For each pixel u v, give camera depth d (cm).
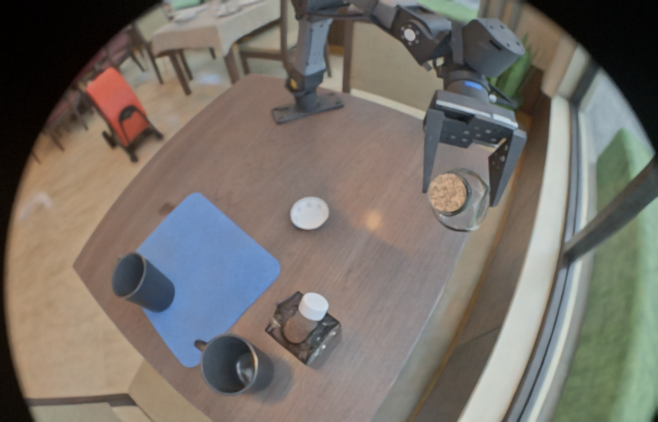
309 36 44.2
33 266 147.3
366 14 29.2
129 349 125.3
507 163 29.1
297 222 58.5
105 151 182.3
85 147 191.0
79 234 152.8
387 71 88.0
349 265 55.7
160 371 49.5
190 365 49.6
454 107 26.8
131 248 59.1
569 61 76.5
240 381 48.1
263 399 47.9
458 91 28.1
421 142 66.3
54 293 137.9
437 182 32.1
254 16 124.2
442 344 123.7
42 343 125.5
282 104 73.1
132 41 216.6
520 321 69.0
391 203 60.1
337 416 46.8
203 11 130.0
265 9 125.8
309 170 63.7
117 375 120.5
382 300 53.3
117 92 116.9
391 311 52.6
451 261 55.4
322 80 60.8
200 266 56.3
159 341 51.5
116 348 125.4
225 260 56.5
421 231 57.7
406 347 50.3
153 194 64.2
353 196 60.9
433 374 119.6
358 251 56.6
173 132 178.6
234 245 57.5
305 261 56.2
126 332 52.2
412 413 113.0
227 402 47.7
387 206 59.9
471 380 73.0
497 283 98.0
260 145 67.4
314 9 35.7
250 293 54.0
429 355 122.4
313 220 59.1
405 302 53.0
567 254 71.0
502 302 82.2
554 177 85.6
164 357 50.4
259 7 121.1
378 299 53.4
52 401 43.3
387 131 67.7
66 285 139.5
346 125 68.7
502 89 132.5
